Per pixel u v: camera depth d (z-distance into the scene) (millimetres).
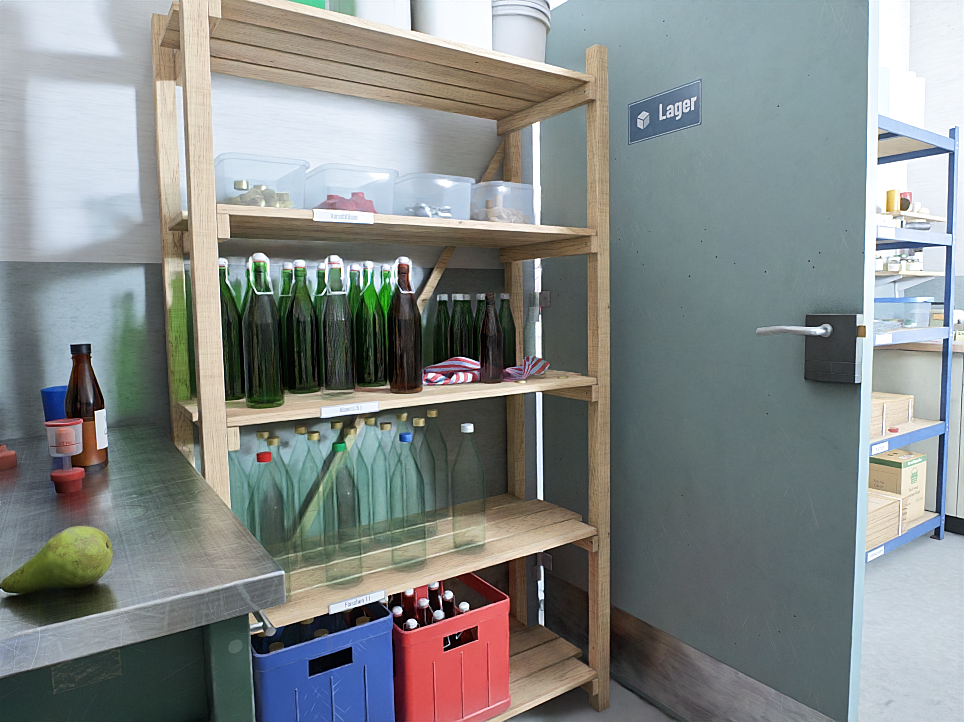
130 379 1459
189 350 1526
